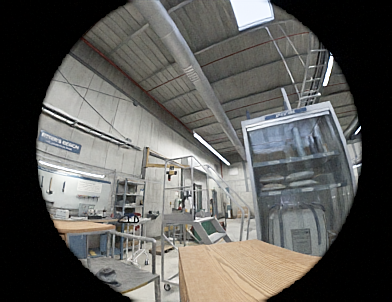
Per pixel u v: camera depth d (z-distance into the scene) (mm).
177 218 1971
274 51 4165
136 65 4530
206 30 3619
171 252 3450
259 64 4664
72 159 2911
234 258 570
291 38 3680
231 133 6634
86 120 3350
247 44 3968
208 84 4000
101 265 795
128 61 4389
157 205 5158
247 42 3937
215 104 4673
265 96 6211
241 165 12740
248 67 4796
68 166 2805
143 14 2158
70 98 3014
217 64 4692
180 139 7569
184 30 3572
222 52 4236
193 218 1870
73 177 2847
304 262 418
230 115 7581
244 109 7112
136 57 4250
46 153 2401
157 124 6025
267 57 4390
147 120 5500
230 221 9269
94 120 3554
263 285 331
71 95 3041
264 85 5590
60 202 2478
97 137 3570
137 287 610
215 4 2952
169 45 2764
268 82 5432
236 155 13231
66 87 2924
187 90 5811
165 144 6286
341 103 6323
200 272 454
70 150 2894
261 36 3703
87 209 2805
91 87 3567
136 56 4216
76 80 3175
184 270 472
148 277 723
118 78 4482
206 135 9648
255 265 478
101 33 3335
